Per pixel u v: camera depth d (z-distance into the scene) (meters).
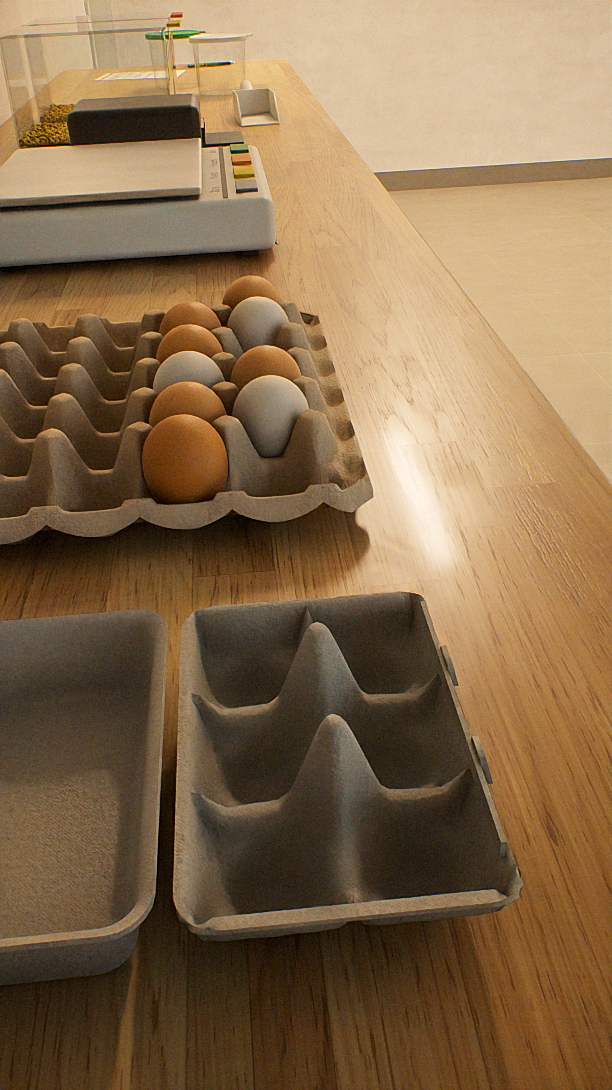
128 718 0.380
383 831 0.309
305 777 0.300
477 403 0.626
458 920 0.298
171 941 0.296
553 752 0.357
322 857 0.299
